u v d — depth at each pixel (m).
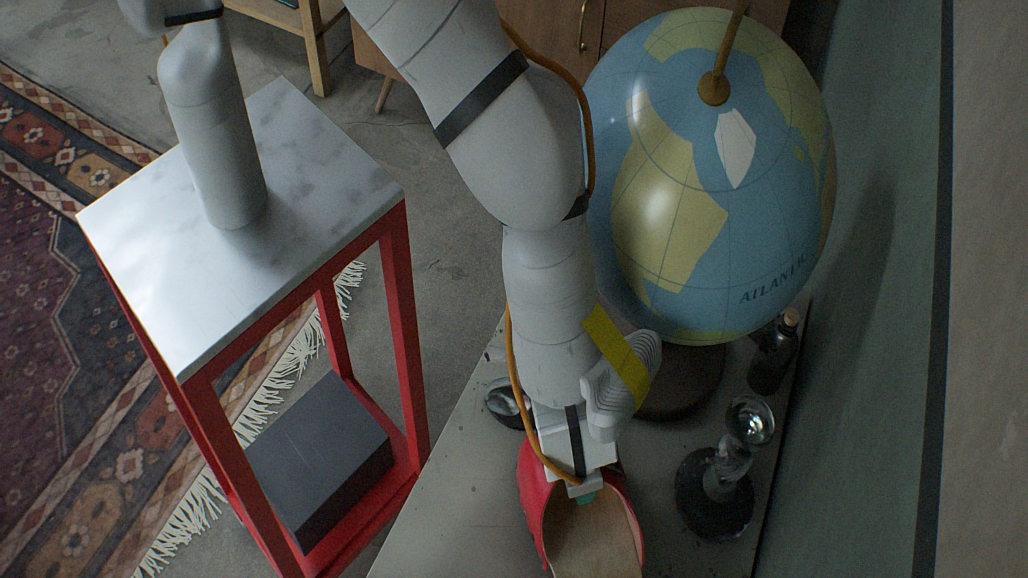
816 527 0.477
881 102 0.735
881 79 0.776
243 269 0.846
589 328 0.494
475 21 0.386
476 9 0.387
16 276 1.952
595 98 0.549
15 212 2.096
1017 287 0.277
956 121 0.434
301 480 1.307
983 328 0.300
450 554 0.631
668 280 0.520
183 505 1.593
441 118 0.407
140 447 1.669
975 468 0.266
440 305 1.955
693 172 0.487
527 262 0.472
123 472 1.630
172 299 0.816
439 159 2.283
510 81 0.390
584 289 0.483
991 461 0.254
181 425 1.710
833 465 0.487
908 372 0.387
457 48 0.384
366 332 1.896
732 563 0.633
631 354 0.505
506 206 0.417
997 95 0.369
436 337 1.896
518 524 0.650
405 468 1.441
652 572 0.627
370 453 1.345
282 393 1.780
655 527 0.651
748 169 0.481
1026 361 0.251
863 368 0.490
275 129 0.991
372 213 0.905
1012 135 0.331
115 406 1.729
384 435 1.368
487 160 0.407
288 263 0.853
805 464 0.578
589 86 0.568
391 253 0.983
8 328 1.848
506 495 0.665
